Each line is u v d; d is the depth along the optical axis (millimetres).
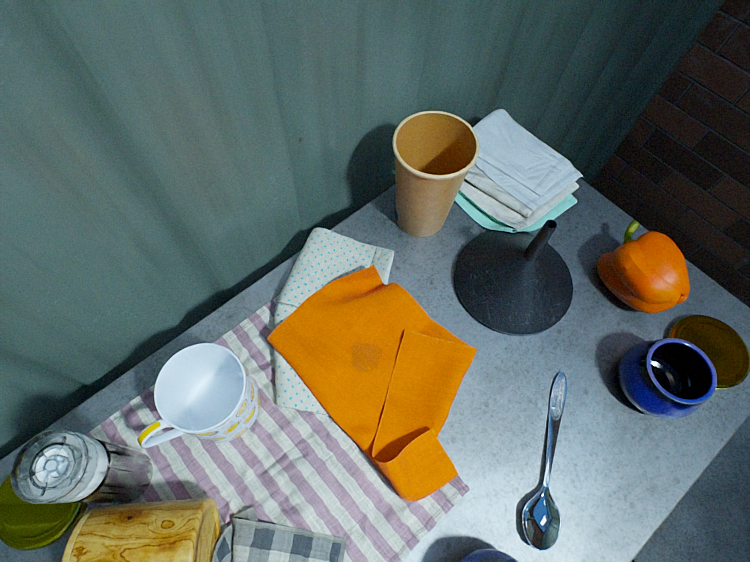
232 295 641
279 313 522
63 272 408
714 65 1260
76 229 385
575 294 562
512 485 471
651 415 485
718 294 565
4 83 298
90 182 388
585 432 494
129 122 355
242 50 369
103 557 366
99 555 366
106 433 486
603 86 1111
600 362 527
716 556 1360
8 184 322
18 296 395
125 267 456
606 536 454
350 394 499
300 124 511
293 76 454
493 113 662
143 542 372
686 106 1375
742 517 1404
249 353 524
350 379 504
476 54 610
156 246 496
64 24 285
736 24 1173
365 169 629
